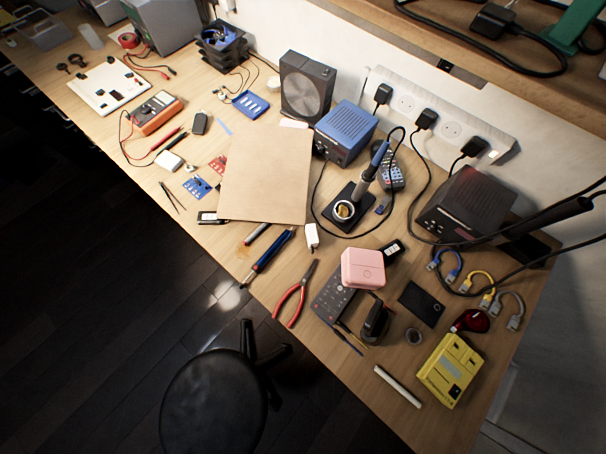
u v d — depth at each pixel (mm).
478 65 280
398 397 432
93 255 1386
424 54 318
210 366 703
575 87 256
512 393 1069
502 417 1034
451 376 423
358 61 570
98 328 1241
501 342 469
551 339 829
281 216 525
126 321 1256
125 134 648
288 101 642
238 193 539
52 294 1301
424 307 488
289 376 1174
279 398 1139
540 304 743
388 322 451
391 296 498
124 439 1072
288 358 1204
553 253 415
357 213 556
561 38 277
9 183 1543
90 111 677
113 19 812
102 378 1159
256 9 663
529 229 430
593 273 555
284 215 525
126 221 1469
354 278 433
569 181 456
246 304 1298
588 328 683
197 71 746
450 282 503
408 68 505
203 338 1231
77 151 1466
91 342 1216
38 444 1061
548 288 676
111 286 1322
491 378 445
